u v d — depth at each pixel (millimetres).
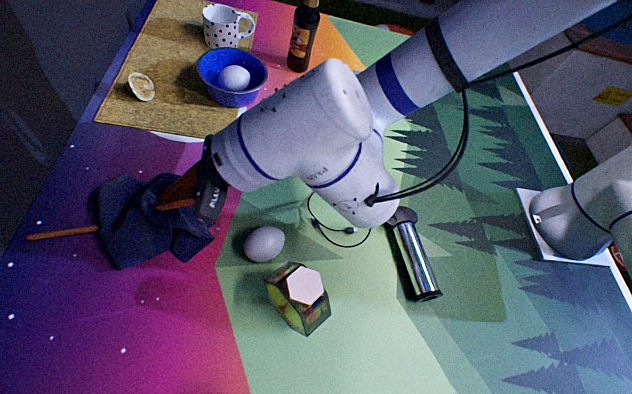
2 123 474
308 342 553
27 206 549
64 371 453
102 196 557
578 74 2115
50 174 593
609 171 678
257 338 536
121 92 726
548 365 642
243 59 810
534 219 816
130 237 527
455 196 822
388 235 709
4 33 457
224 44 866
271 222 654
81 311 495
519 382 609
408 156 857
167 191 514
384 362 567
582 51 1971
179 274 558
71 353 465
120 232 522
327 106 326
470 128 991
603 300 765
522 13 355
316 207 700
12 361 445
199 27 914
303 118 338
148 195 510
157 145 682
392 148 857
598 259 813
